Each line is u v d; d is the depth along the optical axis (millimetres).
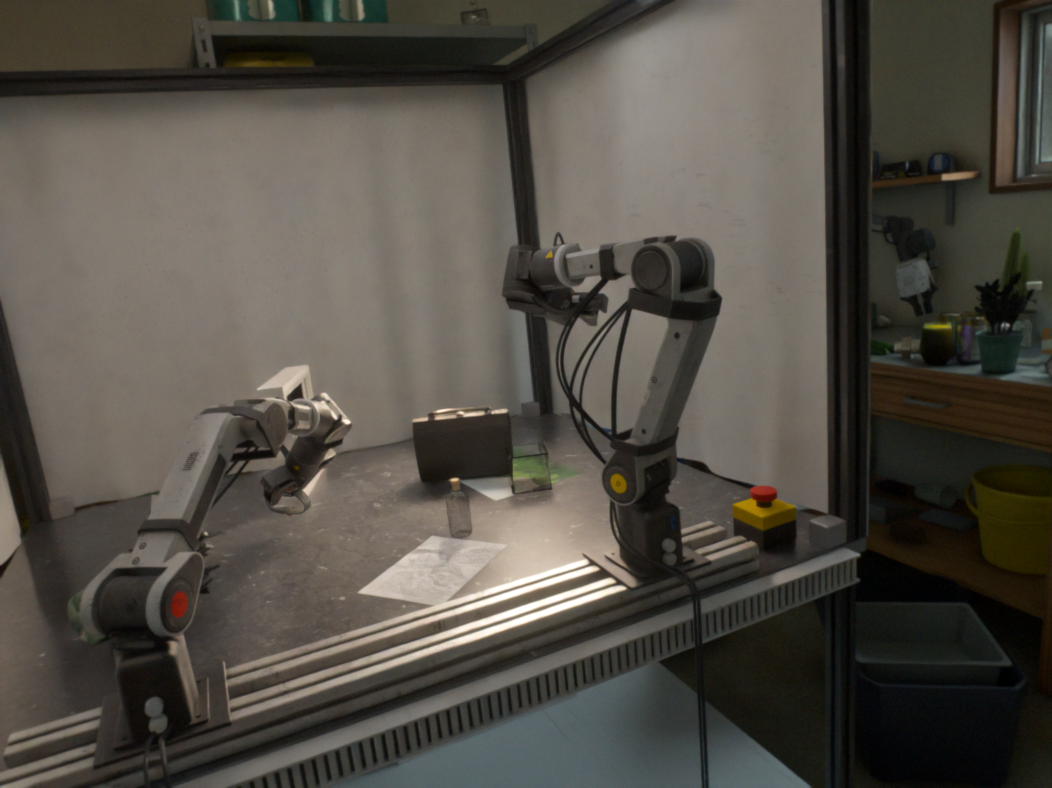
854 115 982
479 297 1953
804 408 1210
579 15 2515
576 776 1405
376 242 1818
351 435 1880
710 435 1443
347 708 813
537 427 1914
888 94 2468
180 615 748
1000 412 1794
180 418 1693
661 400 911
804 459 1230
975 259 2305
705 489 1370
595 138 1645
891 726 1551
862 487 1092
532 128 1887
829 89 981
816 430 1198
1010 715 1488
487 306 1964
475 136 1882
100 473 1653
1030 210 2129
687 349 871
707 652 2148
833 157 999
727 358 1362
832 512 1116
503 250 1977
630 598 957
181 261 1652
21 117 1485
